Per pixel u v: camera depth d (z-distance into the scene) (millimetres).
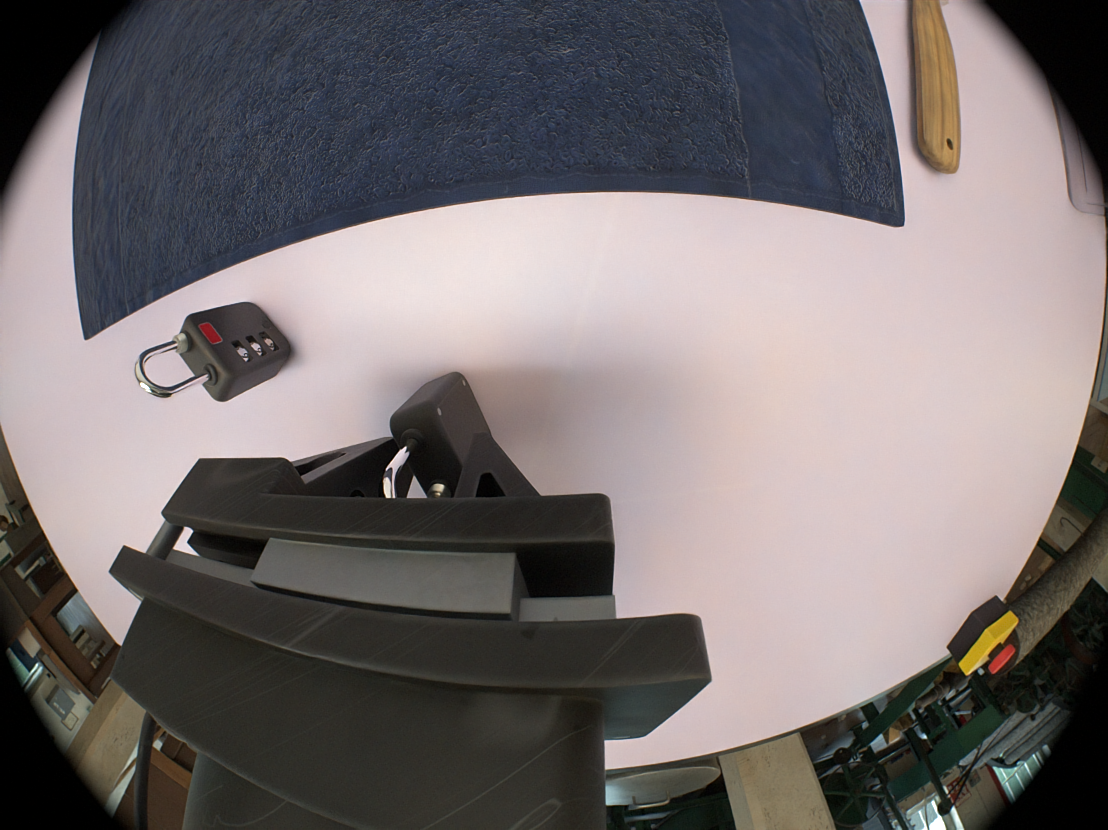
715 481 151
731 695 225
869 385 135
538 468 148
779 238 115
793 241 115
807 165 100
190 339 86
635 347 131
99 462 154
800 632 197
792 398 138
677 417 141
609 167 105
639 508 155
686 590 175
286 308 123
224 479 55
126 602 228
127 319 119
